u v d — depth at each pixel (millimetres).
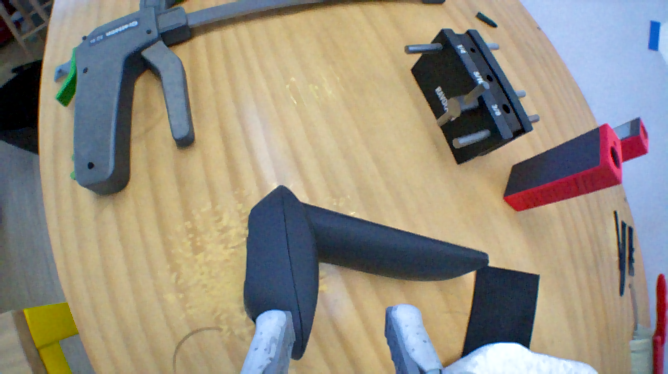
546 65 348
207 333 163
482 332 207
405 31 276
